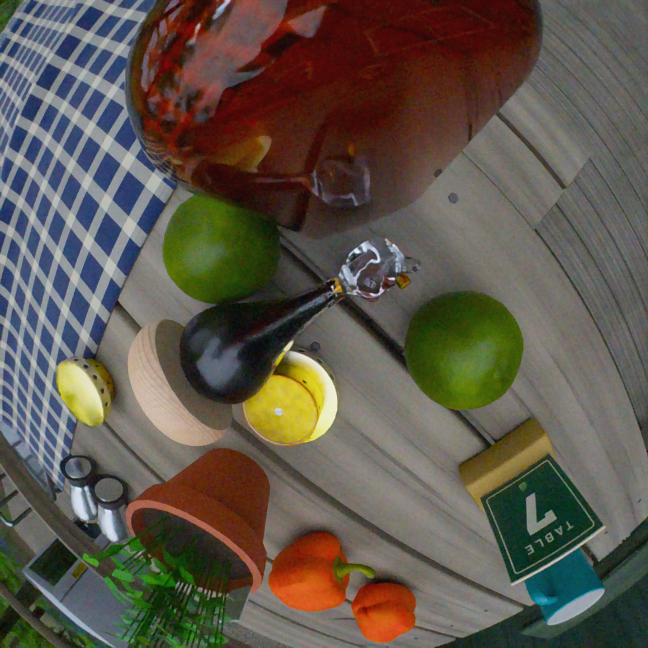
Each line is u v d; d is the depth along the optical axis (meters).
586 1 0.380
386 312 0.203
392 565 0.270
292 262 0.206
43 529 2.196
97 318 0.235
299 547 0.241
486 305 0.138
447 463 0.227
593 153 0.666
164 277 0.219
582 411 0.198
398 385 0.215
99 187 0.202
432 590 0.279
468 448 0.221
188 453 0.262
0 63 0.143
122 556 0.918
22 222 0.223
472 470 0.207
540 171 0.389
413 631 0.320
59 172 0.203
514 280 0.184
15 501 2.244
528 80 0.642
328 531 0.264
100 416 0.229
